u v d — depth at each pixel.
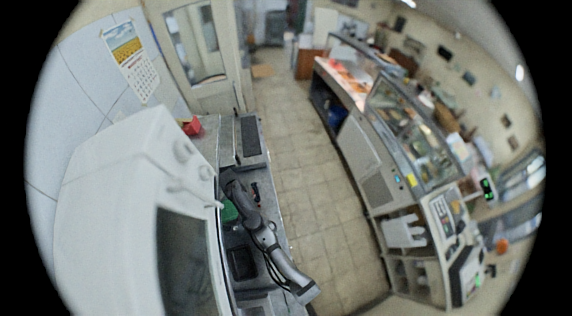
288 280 0.357
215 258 0.270
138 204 0.114
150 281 0.089
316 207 1.679
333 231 1.537
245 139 0.918
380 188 1.288
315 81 2.408
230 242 0.676
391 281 1.106
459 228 0.542
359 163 1.563
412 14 2.678
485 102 1.589
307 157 2.033
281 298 0.502
